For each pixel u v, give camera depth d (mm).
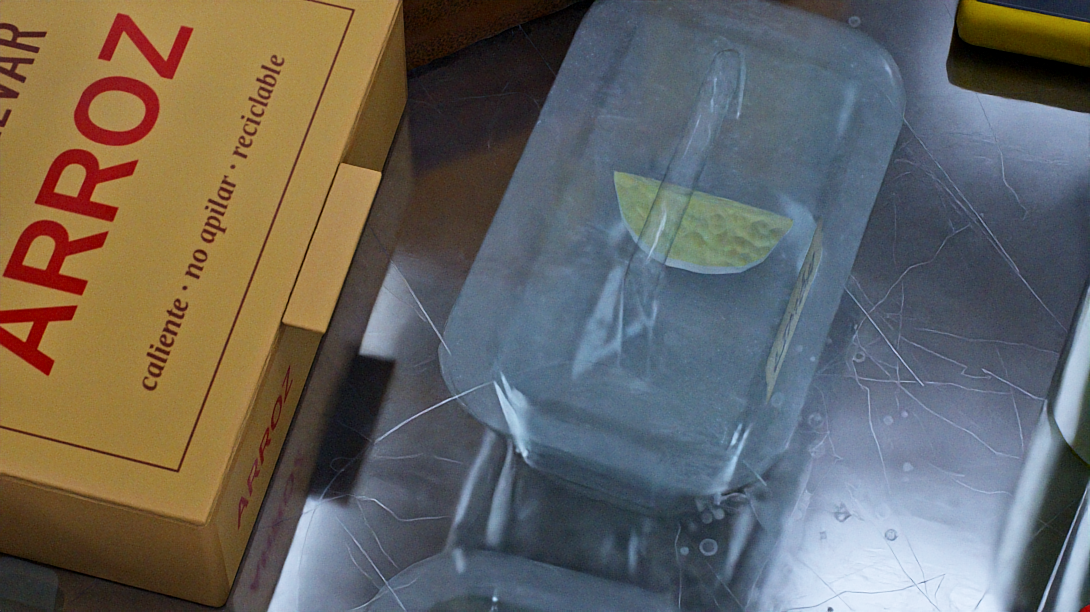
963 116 924
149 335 805
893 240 897
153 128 843
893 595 831
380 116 882
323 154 839
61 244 821
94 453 784
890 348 876
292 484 847
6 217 825
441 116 920
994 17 919
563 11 944
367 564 834
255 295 812
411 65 925
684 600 829
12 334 804
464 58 933
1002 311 884
